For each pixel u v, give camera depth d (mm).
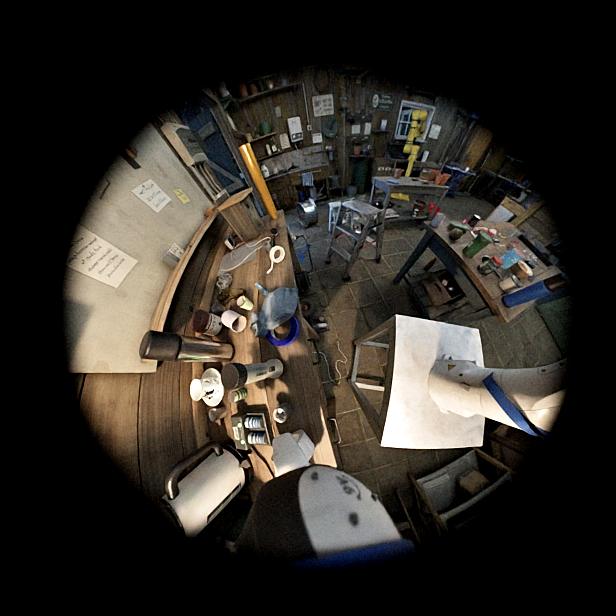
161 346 154
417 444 197
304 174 1761
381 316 1211
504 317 308
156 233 235
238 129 953
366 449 763
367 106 882
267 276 483
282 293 414
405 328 321
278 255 525
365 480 636
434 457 594
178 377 269
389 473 627
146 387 170
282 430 267
